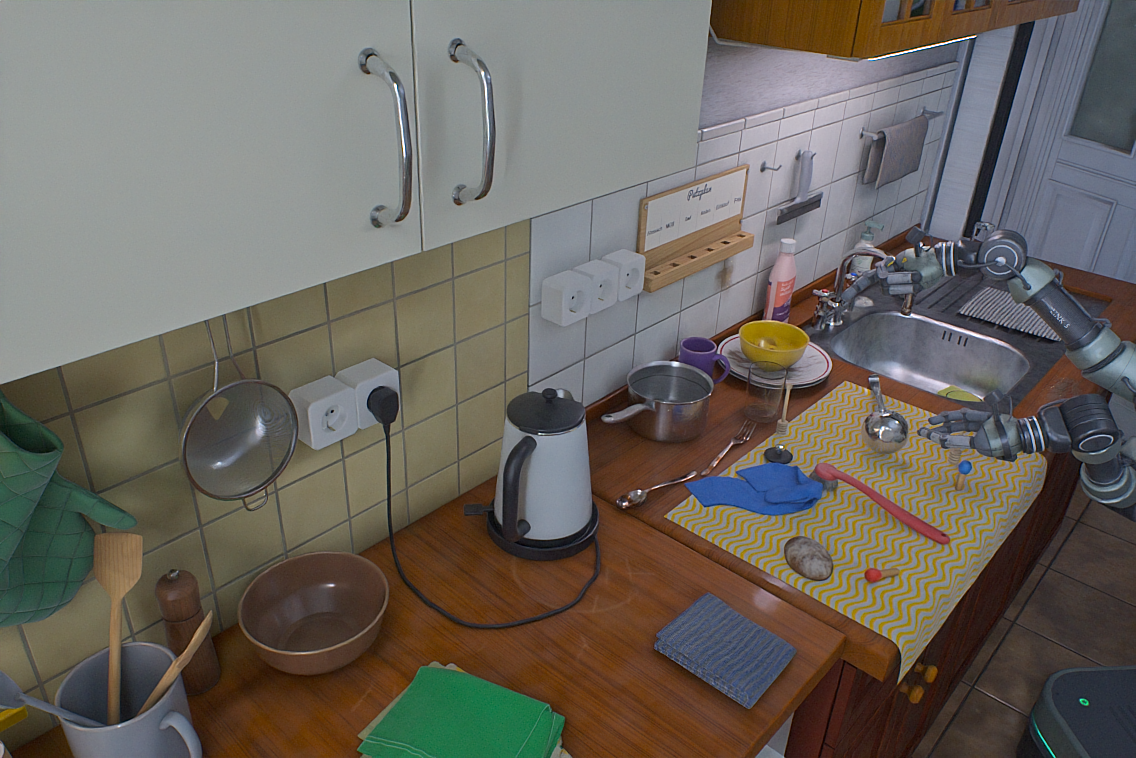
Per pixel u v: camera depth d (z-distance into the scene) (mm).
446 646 1189
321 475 1239
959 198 2659
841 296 1550
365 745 1040
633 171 1013
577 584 1305
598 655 1185
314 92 673
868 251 2035
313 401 1124
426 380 1331
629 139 986
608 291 1532
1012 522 1551
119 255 606
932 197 2708
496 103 817
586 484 1352
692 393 1747
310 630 1196
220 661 1152
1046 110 3244
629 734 1076
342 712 1089
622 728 1083
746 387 1849
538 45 832
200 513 1108
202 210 639
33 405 907
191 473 1078
